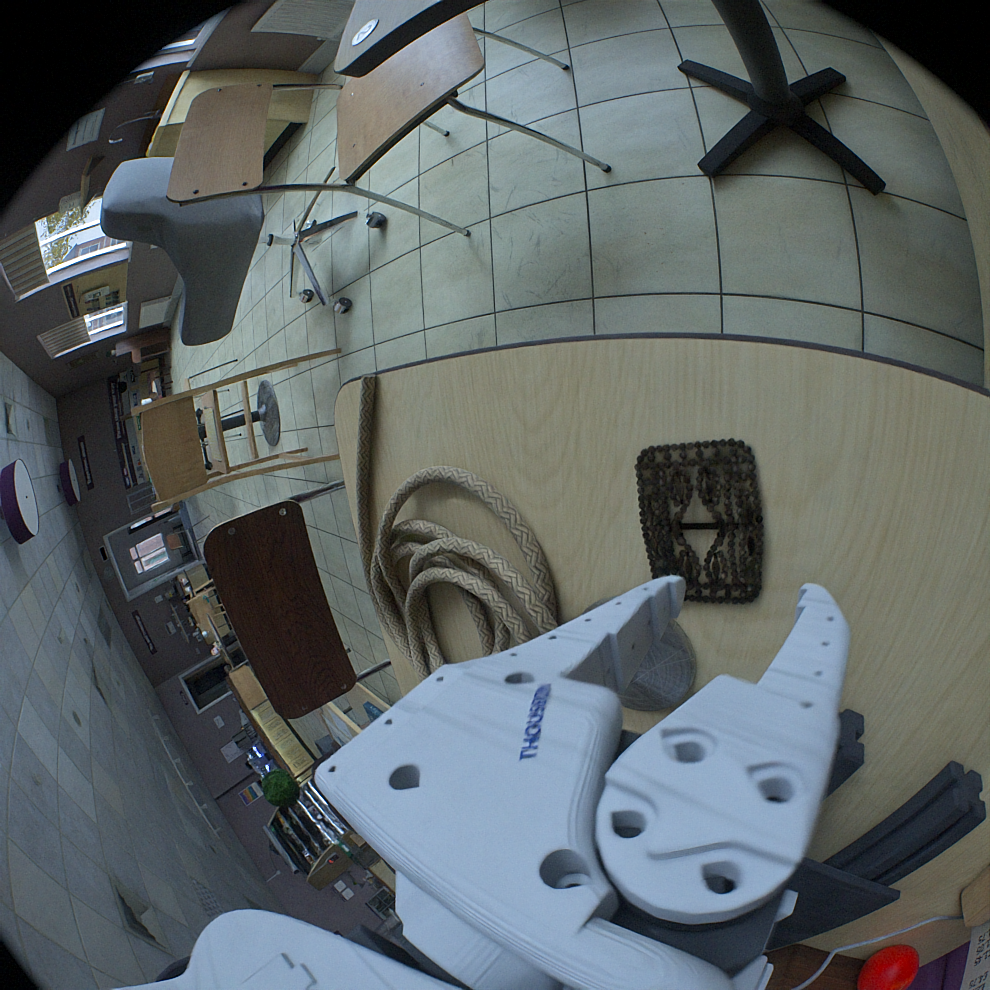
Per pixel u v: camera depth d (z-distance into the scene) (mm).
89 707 2614
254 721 7730
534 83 477
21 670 1266
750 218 489
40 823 669
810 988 156
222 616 8265
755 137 347
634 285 708
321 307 1348
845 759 112
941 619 96
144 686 6159
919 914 116
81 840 1066
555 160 617
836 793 149
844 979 149
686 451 141
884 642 116
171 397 927
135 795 2673
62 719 1770
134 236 363
